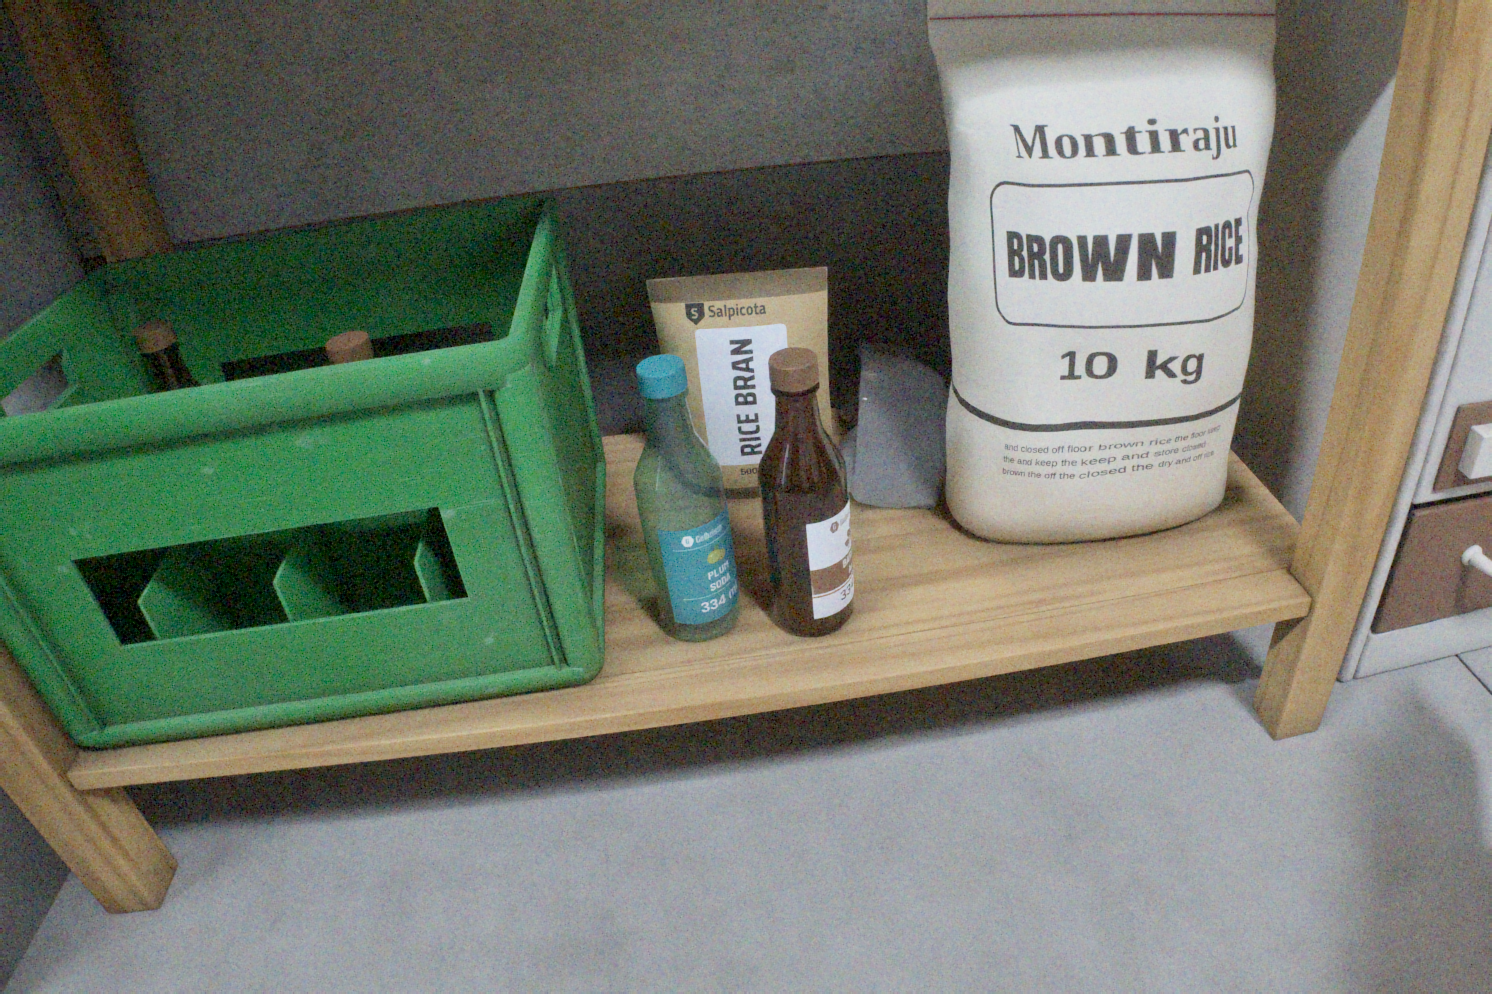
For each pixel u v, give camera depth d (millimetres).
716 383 805
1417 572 783
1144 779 773
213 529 550
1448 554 779
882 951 655
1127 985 621
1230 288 681
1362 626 809
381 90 816
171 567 611
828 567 676
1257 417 946
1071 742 812
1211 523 805
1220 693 849
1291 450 890
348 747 625
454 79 825
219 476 534
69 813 608
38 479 507
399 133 839
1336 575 700
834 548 672
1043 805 758
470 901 693
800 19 854
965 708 853
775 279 794
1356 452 644
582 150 880
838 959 651
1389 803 730
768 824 754
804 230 956
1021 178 634
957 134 651
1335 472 672
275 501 550
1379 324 602
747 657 695
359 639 613
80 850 628
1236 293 687
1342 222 765
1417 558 773
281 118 809
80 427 492
